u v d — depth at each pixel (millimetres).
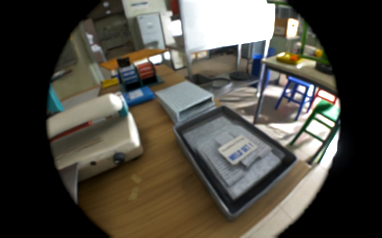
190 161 283
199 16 982
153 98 575
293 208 769
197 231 197
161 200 245
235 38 1254
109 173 302
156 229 204
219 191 246
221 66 3214
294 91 1600
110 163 288
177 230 201
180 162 311
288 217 729
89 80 2375
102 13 7989
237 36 1252
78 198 246
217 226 200
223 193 242
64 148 279
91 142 284
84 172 264
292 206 782
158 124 434
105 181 284
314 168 965
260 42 3194
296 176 246
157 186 269
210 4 966
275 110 1647
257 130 309
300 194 833
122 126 326
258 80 1824
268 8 1238
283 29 1731
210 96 438
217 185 256
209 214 217
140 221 215
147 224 211
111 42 10348
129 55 1683
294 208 766
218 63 3432
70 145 287
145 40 2610
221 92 1634
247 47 3314
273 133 1349
